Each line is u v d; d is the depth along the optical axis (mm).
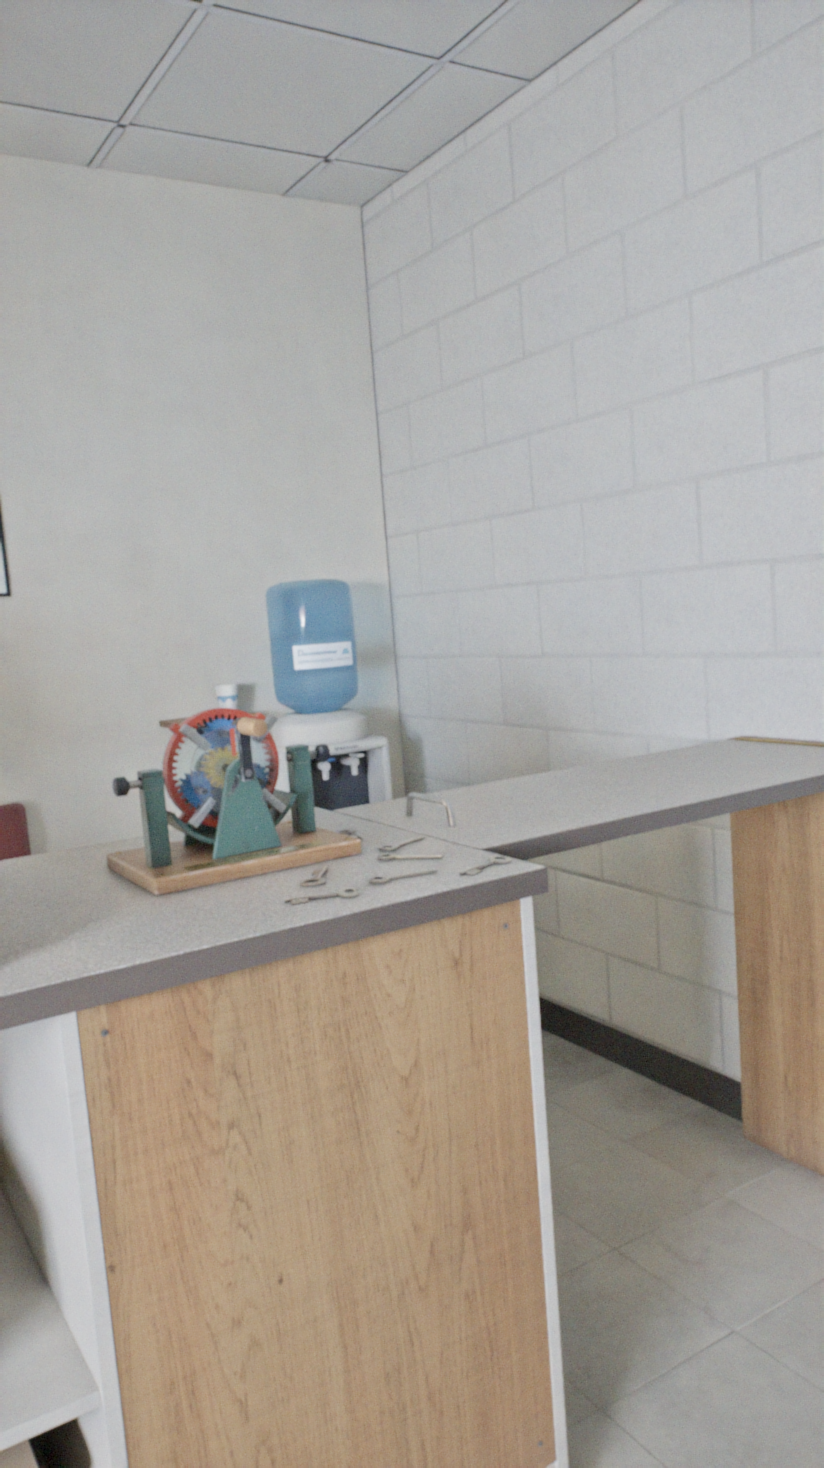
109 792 3228
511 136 2876
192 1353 1193
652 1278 2028
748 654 2411
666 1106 2702
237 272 3344
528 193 2846
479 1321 1402
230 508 3376
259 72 2632
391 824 1721
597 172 2620
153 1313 1167
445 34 2521
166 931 1209
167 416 3255
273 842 1501
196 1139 1181
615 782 1953
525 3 2415
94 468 3150
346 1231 1289
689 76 2350
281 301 3426
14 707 3072
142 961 1107
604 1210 2264
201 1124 1183
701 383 2430
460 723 3428
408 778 3744
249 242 3359
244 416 3383
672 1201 2279
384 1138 1309
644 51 2449
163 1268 1170
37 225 3029
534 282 2865
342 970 1265
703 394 2424
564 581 2916
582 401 2765
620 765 2144
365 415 3606
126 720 3243
